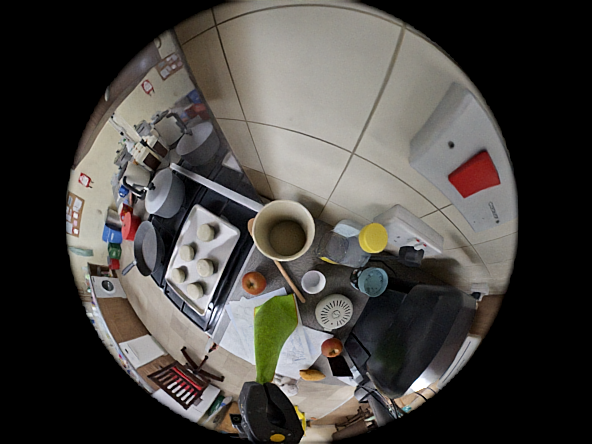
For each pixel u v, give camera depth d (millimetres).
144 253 395
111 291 703
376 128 98
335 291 382
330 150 159
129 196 514
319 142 155
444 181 64
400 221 166
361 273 322
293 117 133
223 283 383
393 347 145
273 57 64
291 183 298
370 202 217
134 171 368
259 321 262
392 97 61
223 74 88
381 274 300
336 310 335
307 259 410
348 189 218
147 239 411
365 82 62
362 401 123
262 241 307
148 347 604
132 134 466
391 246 340
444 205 111
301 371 272
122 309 715
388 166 130
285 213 357
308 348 326
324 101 98
